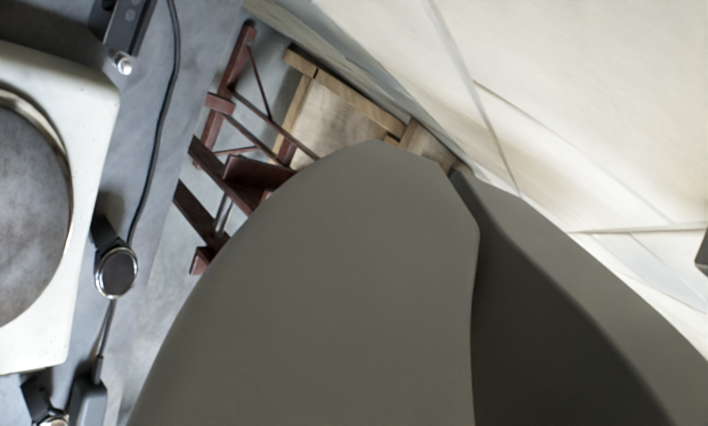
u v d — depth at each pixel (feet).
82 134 0.804
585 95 0.637
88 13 0.835
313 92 5.394
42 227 0.752
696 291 1.381
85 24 0.842
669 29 0.310
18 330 0.814
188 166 5.019
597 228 2.125
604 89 0.556
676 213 0.778
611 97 0.561
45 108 0.695
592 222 2.057
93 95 0.790
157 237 1.387
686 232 0.841
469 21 0.715
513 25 0.597
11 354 0.811
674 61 0.346
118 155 1.105
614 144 0.738
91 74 0.811
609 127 0.679
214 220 2.082
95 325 1.277
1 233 0.661
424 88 1.910
